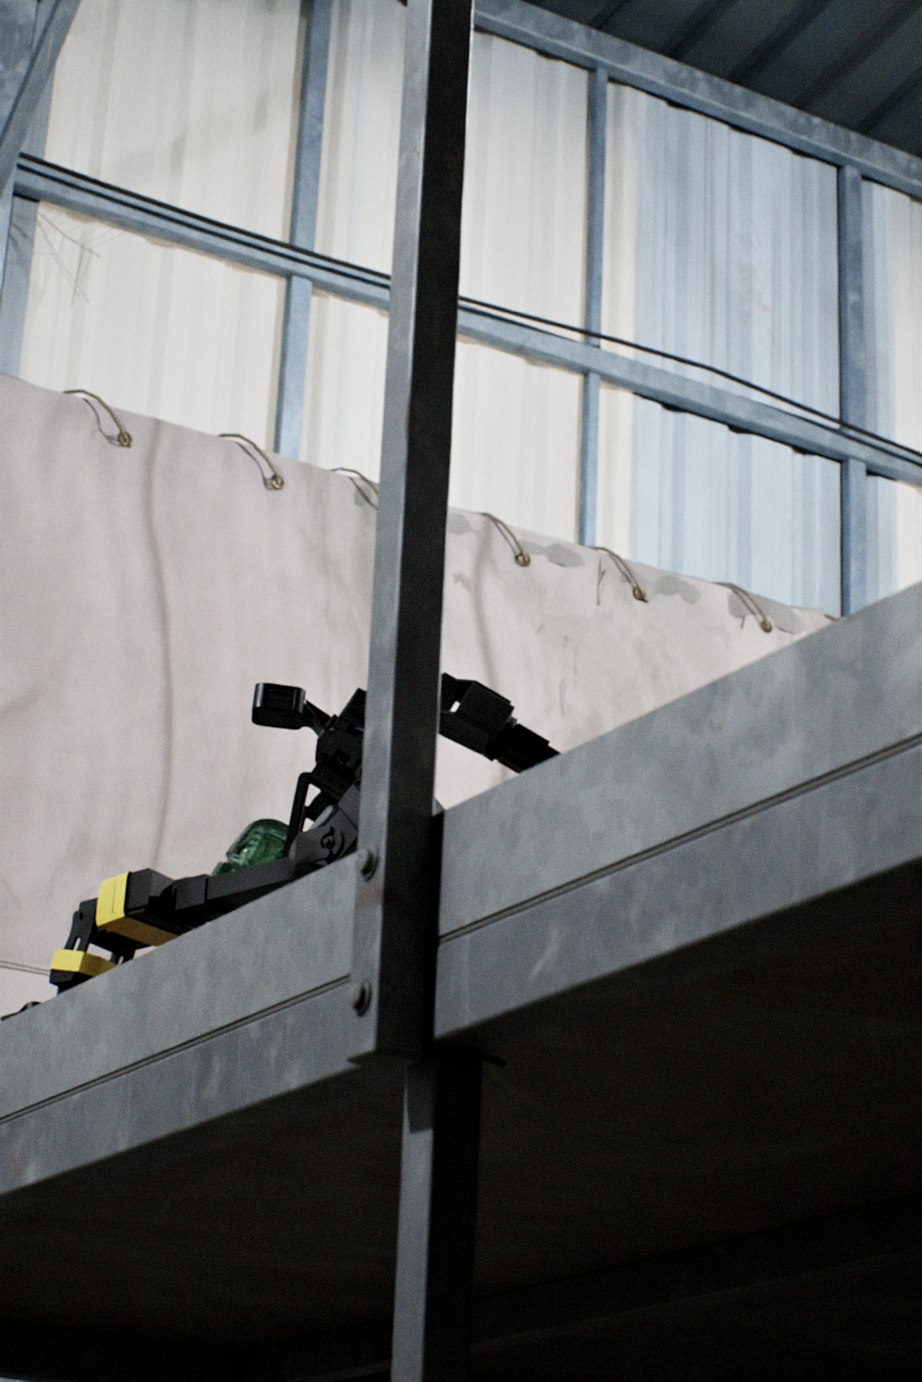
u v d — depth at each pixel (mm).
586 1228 2269
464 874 1571
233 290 6410
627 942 1427
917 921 1509
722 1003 1664
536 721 6268
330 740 2725
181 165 6414
